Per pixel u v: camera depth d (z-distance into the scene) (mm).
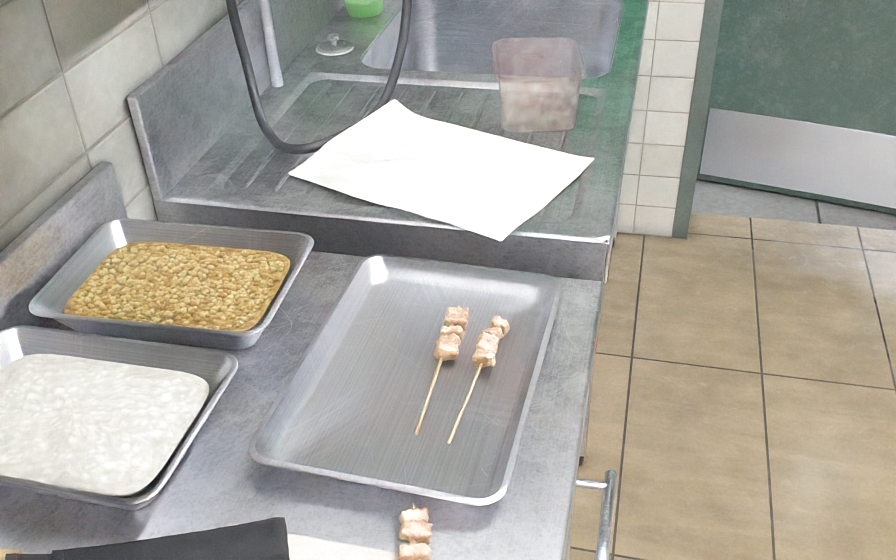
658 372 2165
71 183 1031
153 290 965
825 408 2041
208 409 789
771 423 2012
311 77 1516
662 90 2386
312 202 1174
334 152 1281
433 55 1919
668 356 2210
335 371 893
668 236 2640
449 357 888
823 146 2651
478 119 1363
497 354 902
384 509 753
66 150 1016
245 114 1404
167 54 1202
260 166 1269
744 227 2663
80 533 748
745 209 2744
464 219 1117
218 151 1305
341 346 924
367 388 870
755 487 1866
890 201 2650
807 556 1721
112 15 1072
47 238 972
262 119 1323
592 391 2121
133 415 807
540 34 1839
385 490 769
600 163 1222
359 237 1152
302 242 1014
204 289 962
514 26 1843
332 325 928
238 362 916
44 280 975
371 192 1193
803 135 2660
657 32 2300
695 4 2236
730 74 2658
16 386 849
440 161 1255
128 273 997
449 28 1880
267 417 813
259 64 1445
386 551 717
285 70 1541
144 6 1136
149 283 974
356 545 724
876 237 2589
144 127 1137
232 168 1268
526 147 1276
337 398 861
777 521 1792
